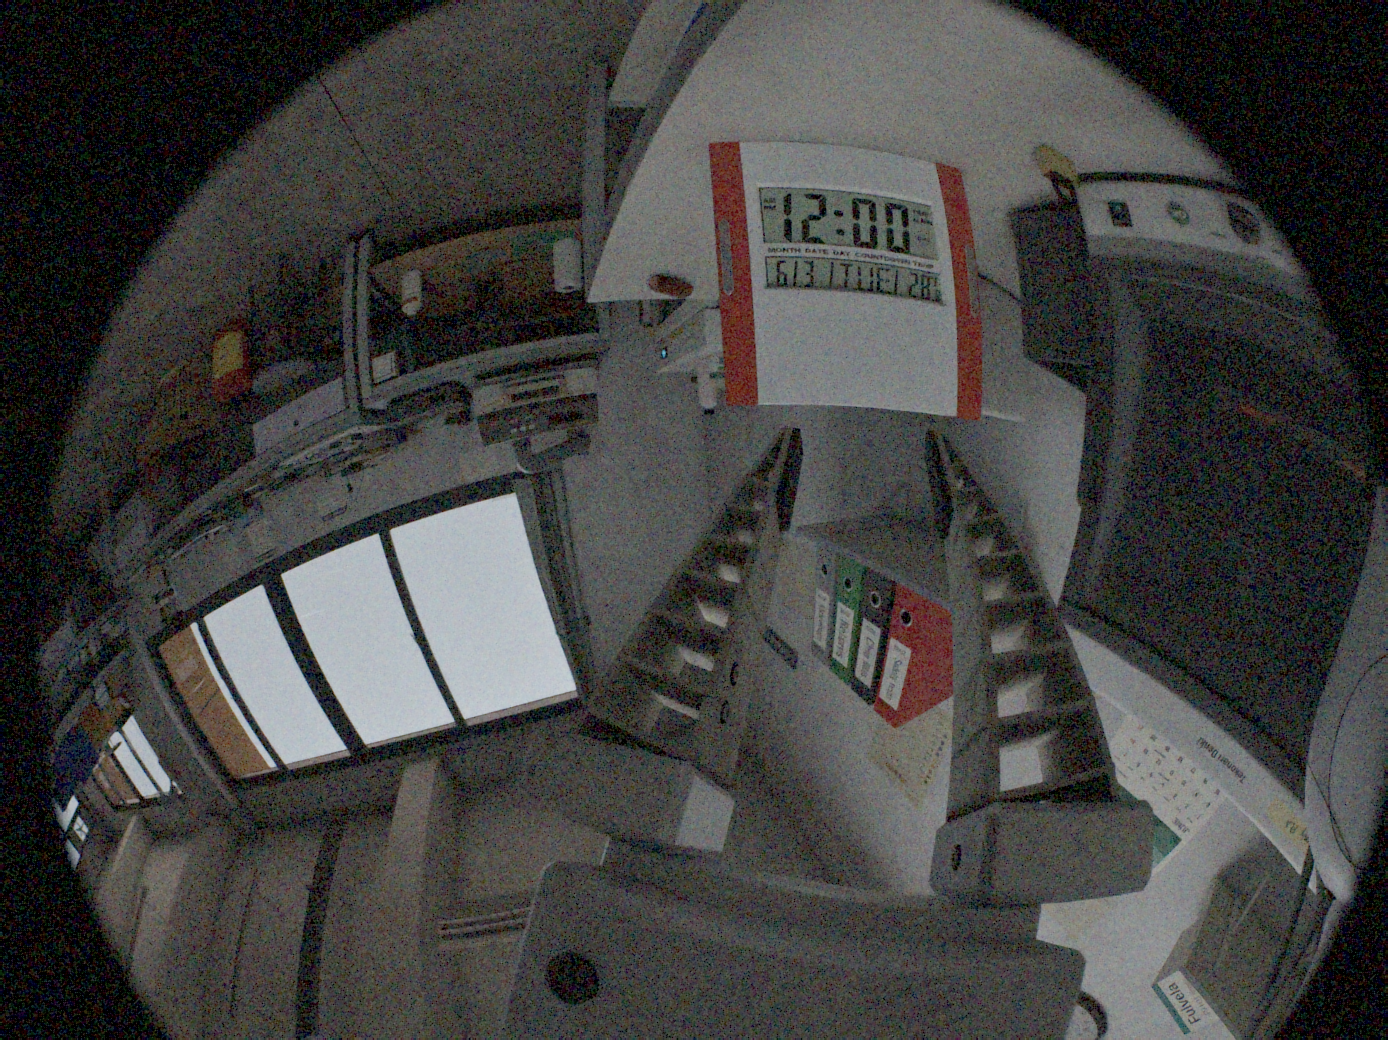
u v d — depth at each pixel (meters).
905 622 0.765
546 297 1.110
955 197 0.154
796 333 0.250
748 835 2.210
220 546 1.006
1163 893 0.333
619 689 0.064
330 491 1.348
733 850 2.125
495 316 1.365
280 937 0.958
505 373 1.133
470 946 1.187
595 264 0.413
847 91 0.076
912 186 0.158
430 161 0.323
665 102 0.102
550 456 1.574
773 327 0.249
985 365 0.418
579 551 2.149
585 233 0.454
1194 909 0.239
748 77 0.073
